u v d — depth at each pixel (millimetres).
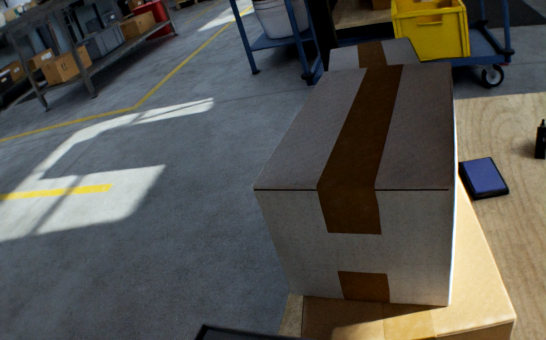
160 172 1733
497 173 680
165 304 1074
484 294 338
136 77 3330
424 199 286
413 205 293
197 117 2133
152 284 1156
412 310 352
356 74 479
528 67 1613
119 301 1128
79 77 3183
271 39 2469
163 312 1051
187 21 5155
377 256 337
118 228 1459
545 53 1687
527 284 491
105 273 1256
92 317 1096
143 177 1741
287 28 2386
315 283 389
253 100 2107
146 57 3928
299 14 2365
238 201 1391
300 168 343
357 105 409
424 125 344
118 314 1083
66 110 3208
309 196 325
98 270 1279
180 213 1429
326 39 975
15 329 1122
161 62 3508
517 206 617
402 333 336
